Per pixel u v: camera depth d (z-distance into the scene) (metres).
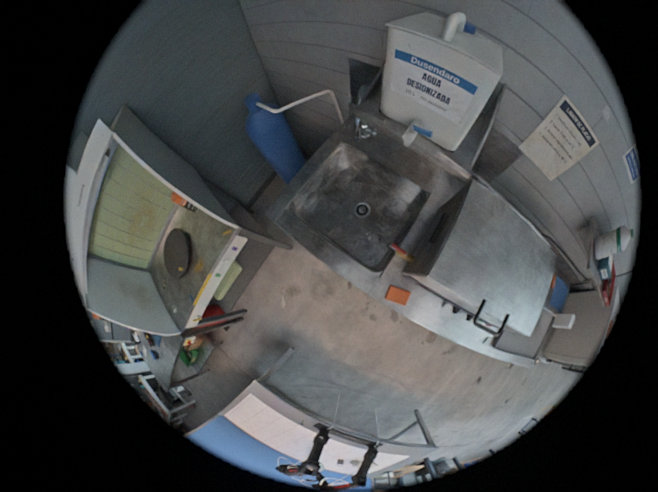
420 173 0.849
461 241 0.437
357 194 1.050
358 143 0.915
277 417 0.513
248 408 0.516
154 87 0.406
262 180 1.731
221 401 0.875
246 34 0.687
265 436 0.382
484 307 0.368
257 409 0.525
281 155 1.070
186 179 0.624
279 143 0.980
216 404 0.819
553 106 0.251
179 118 0.673
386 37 0.465
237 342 1.289
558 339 0.370
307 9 0.463
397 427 0.850
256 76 0.991
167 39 0.286
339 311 1.436
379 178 0.994
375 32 0.465
